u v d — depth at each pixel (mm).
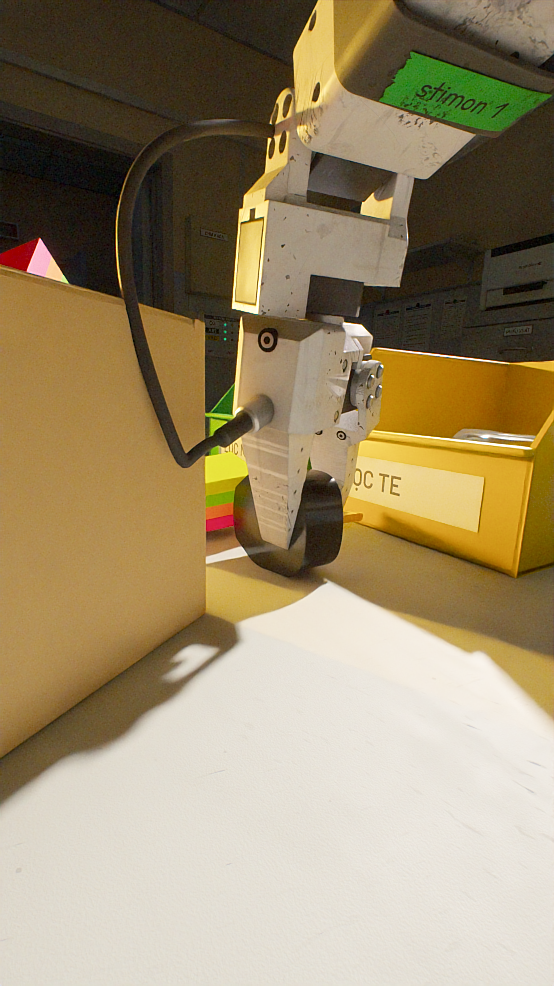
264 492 206
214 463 322
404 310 2849
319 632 177
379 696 140
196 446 154
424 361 411
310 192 2796
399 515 300
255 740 120
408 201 179
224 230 2486
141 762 112
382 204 182
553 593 221
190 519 170
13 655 110
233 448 479
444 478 268
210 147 2446
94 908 80
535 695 143
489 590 222
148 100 2232
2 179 3932
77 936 76
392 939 77
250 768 111
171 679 145
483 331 1780
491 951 76
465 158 2453
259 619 185
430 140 149
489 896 84
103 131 2181
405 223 181
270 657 159
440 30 112
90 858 88
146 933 76
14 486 105
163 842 92
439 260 2543
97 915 79
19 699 113
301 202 164
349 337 194
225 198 2538
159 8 2203
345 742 121
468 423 460
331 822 98
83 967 72
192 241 2410
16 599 109
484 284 1779
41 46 2002
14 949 74
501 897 84
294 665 154
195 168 2427
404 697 140
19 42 1961
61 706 126
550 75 126
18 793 102
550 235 1571
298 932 77
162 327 145
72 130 2108
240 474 281
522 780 110
